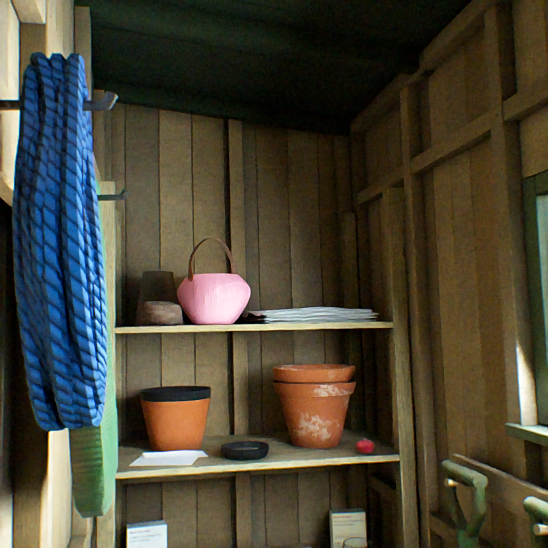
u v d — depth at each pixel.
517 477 1.169
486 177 1.328
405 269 1.648
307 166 2.100
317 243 2.078
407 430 1.600
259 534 1.944
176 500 1.907
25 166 0.343
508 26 1.234
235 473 1.919
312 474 1.995
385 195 1.673
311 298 2.055
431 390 1.577
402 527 1.580
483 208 1.340
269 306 2.025
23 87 0.381
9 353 0.711
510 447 1.248
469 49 1.396
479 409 1.362
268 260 2.040
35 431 0.738
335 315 1.637
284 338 2.023
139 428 1.908
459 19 1.356
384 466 1.906
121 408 1.904
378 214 1.940
